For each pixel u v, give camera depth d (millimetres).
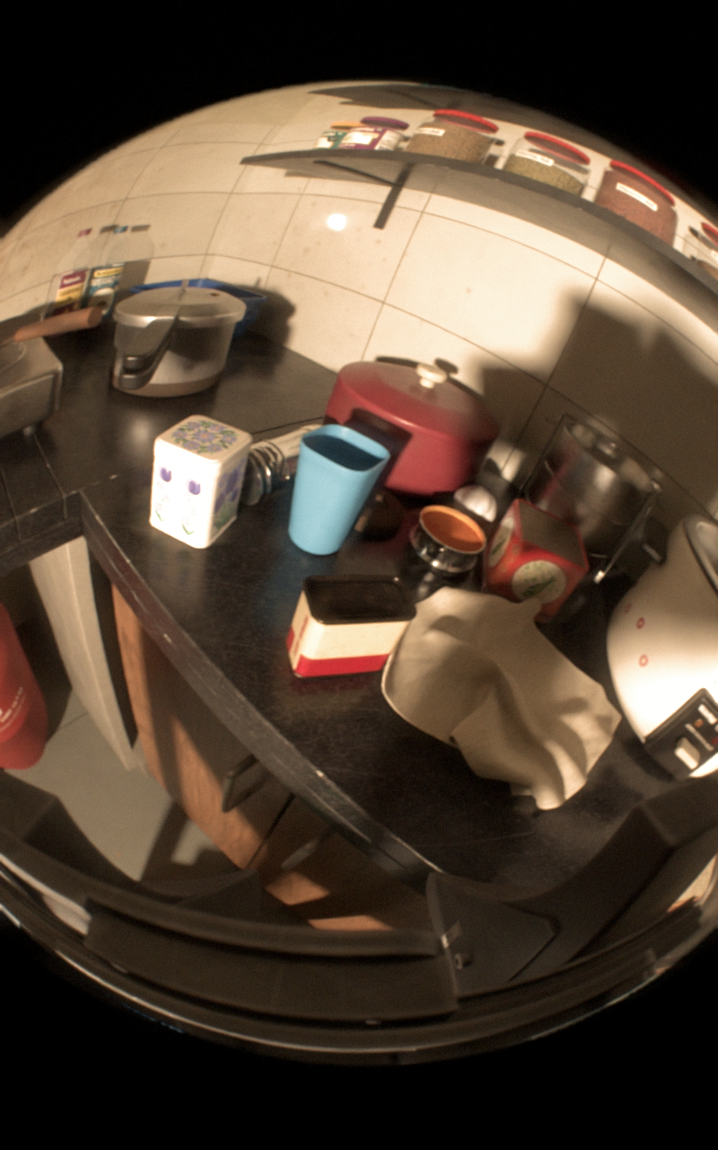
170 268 767
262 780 409
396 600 320
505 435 646
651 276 342
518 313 546
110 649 1047
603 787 322
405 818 267
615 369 497
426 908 339
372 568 431
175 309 457
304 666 315
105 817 808
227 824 611
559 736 349
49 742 872
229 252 803
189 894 66
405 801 277
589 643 455
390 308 664
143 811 869
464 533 469
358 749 297
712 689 276
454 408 505
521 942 52
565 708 372
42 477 372
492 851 261
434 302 615
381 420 476
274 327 823
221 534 400
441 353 650
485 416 541
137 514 383
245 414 570
